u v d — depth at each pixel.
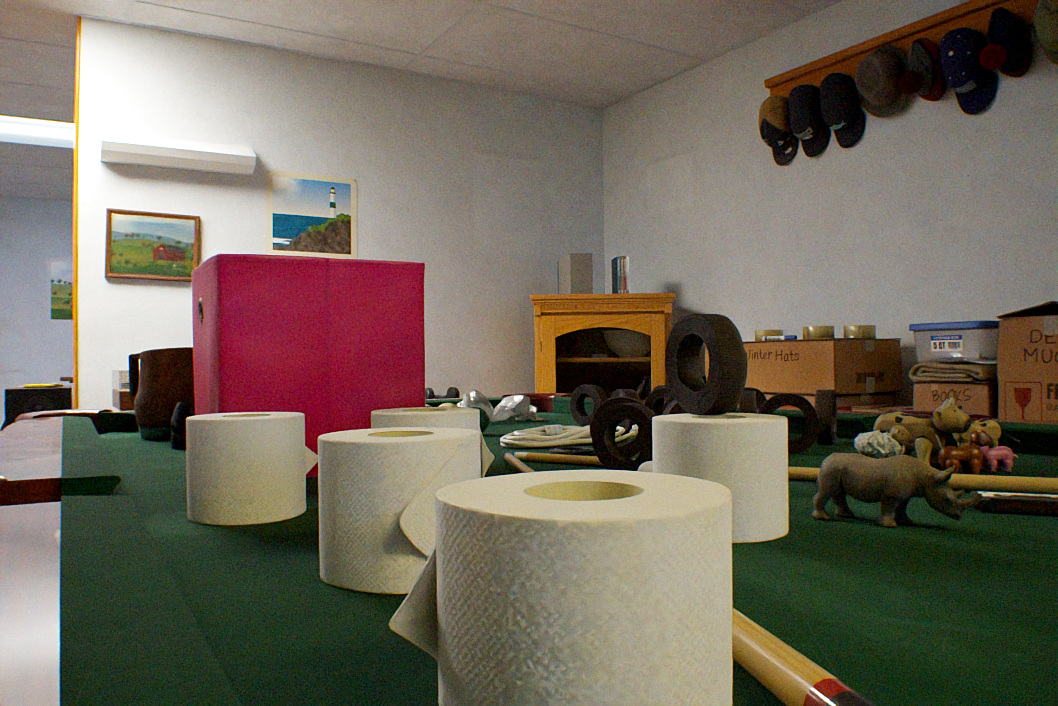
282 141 3.464
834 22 3.064
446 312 3.874
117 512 0.542
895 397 2.859
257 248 3.402
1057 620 0.407
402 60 3.628
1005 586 0.472
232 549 0.604
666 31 3.337
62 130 4.546
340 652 0.386
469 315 3.940
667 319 3.551
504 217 4.054
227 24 3.183
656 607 0.244
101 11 3.014
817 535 0.627
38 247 6.397
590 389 1.699
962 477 0.804
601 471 0.345
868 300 2.955
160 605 0.331
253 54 3.400
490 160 4.016
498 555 0.252
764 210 3.393
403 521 0.470
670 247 3.917
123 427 1.681
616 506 0.262
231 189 3.347
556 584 0.242
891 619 0.420
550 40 3.423
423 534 0.484
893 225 2.860
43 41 3.271
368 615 0.444
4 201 6.268
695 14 3.168
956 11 2.579
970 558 0.541
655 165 4.009
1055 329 2.036
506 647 0.250
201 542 0.628
